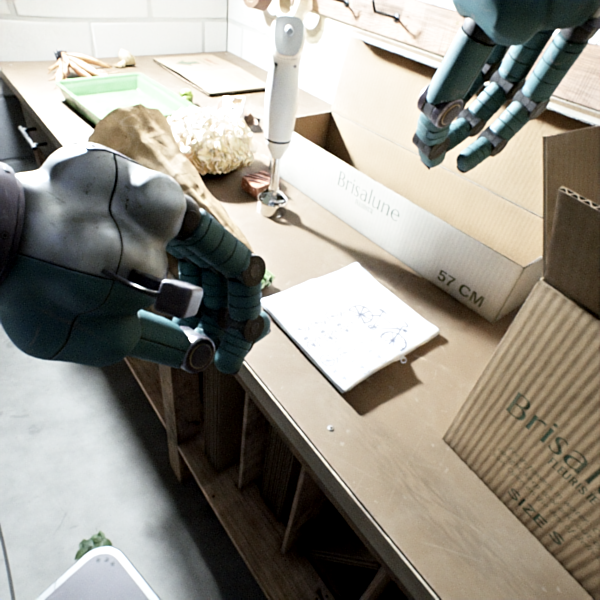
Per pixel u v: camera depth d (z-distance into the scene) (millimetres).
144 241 284
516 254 763
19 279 251
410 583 407
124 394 1540
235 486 1118
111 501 1268
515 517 441
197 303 251
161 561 1169
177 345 371
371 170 951
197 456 1167
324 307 623
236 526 1047
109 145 660
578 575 400
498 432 428
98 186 278
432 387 555
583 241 274
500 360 402
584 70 811
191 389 1075
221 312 406
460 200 811
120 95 1188
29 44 1325
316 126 984
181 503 1287
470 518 435
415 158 856
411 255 734
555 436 378
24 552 1149
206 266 386
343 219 834
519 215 736
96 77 1152
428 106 462
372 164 944
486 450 448
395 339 600
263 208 810
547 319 353
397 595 978
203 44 1644
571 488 379
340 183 808
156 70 1404
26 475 1293
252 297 377
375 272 726
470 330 644
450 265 681
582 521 379
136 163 304
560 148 333
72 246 251
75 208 270
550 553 419
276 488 1001
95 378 1576
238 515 1067
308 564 1004
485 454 450
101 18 1399
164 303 234
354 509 446
